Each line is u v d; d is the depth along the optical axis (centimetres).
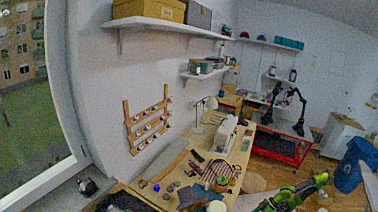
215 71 128.0
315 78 200.1
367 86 141.5
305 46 192.9
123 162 76.5
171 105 111.3
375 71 123.1
